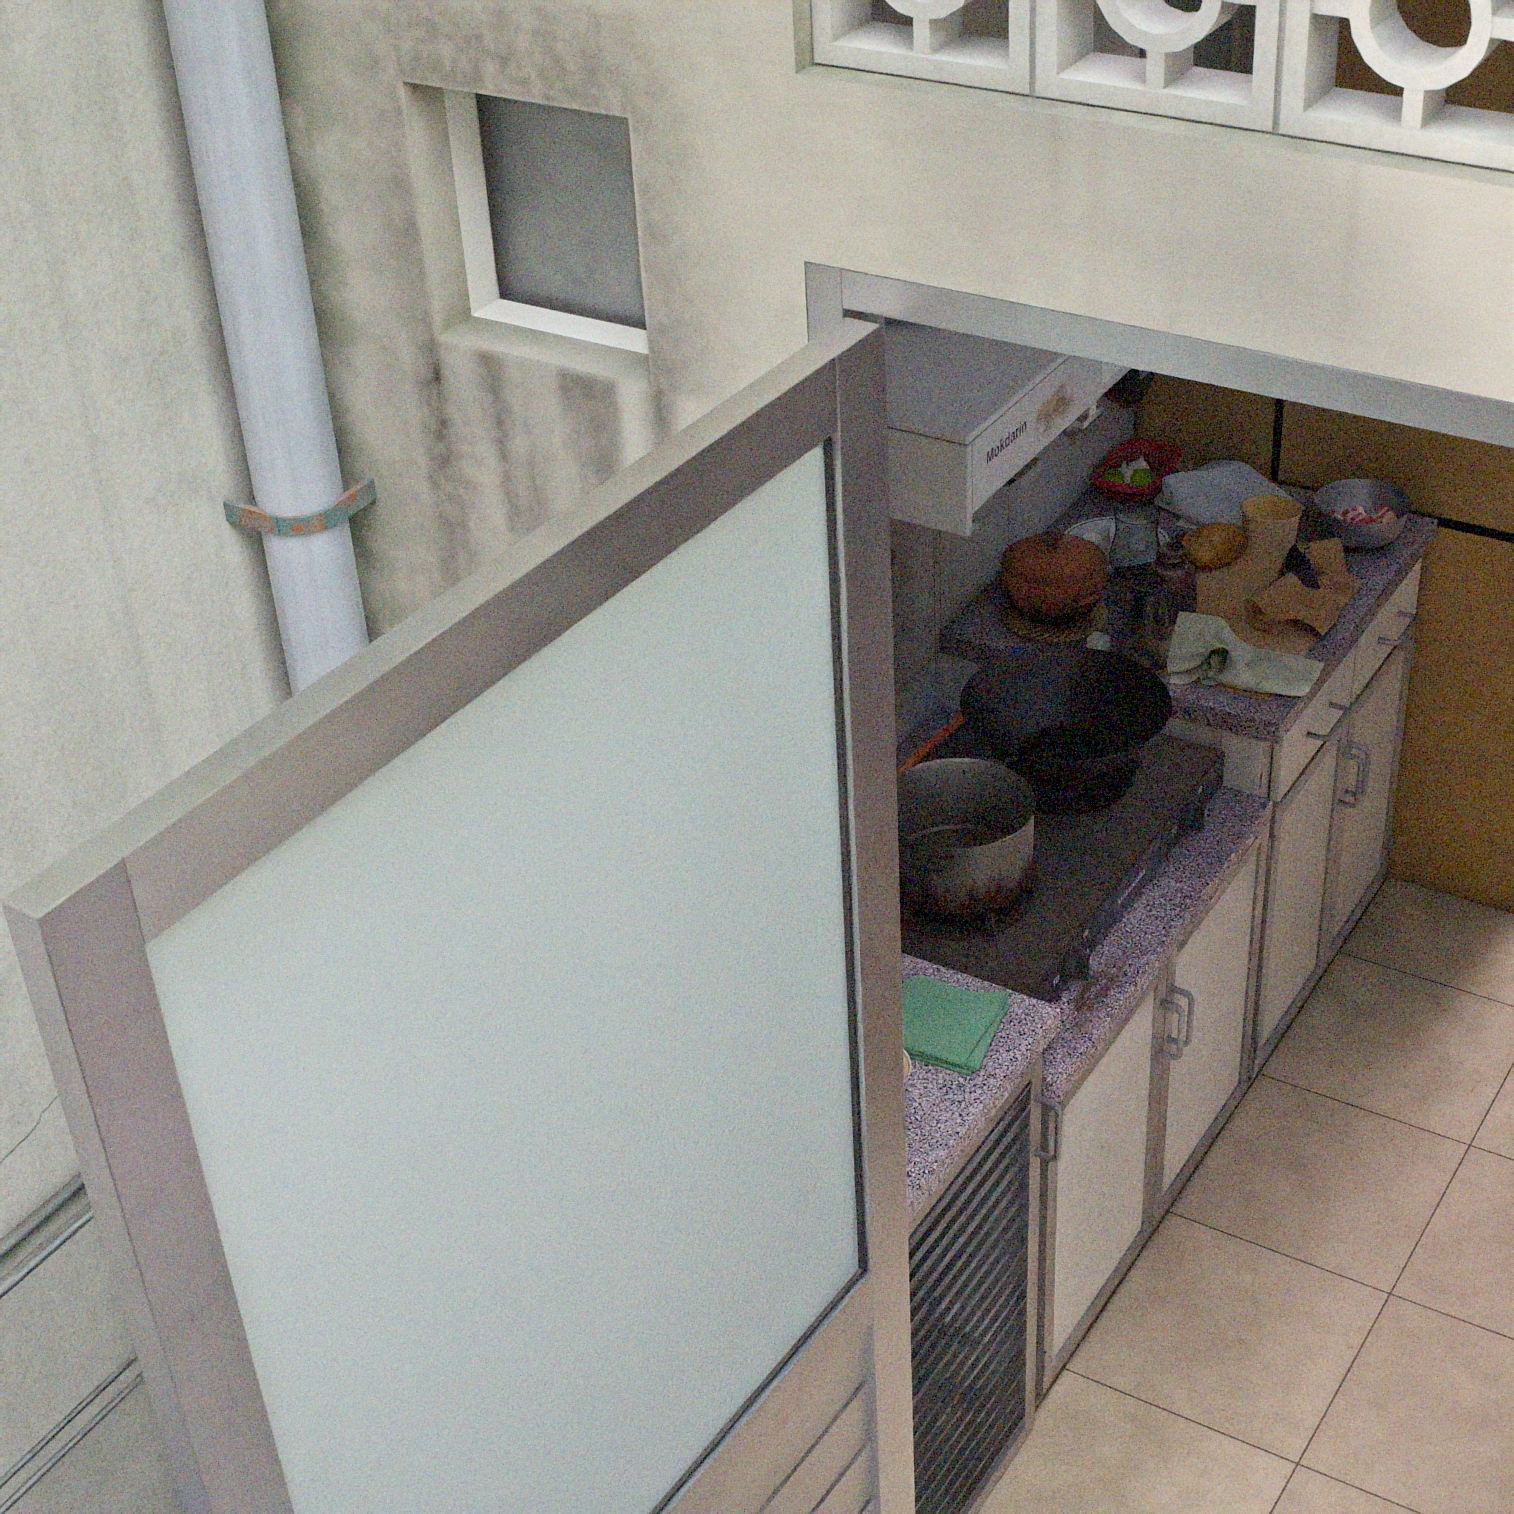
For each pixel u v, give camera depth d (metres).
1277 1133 4.221
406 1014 1.769
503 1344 2.019
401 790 1.688
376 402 2.436
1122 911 3.594
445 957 1.790
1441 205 1.724
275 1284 1.725
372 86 2.220
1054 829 3.672
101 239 2.231
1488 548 4.319
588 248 2.332
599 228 2.312
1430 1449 3.628
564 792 1.862
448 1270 1.915
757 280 2.095
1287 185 1.782
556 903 1.897
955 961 3.421
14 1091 2.433
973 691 3.782
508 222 2.370
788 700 2.118
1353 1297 3.893
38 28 2.099
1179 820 3.713
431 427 2.411
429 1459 1.971
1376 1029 4.435
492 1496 2.076
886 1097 2.501
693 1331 2.313
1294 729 3.889
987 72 1.898
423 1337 1.911
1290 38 1.748
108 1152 1.512
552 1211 2.025
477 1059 1.865
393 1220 1.829
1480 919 4.687
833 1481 2.708
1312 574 4.017
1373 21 1.720
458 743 1.729
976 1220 3.492
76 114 2.164
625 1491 2.288
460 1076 1.851
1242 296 1.849
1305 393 1.863
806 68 1.975
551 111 2.270
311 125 2.287
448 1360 1.953
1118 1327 3.868
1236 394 4.439
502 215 2.370
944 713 4.118
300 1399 1.792
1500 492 4.250
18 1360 2.543
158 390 2.349
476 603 1.681
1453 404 1.800
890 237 1.997
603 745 1.889
